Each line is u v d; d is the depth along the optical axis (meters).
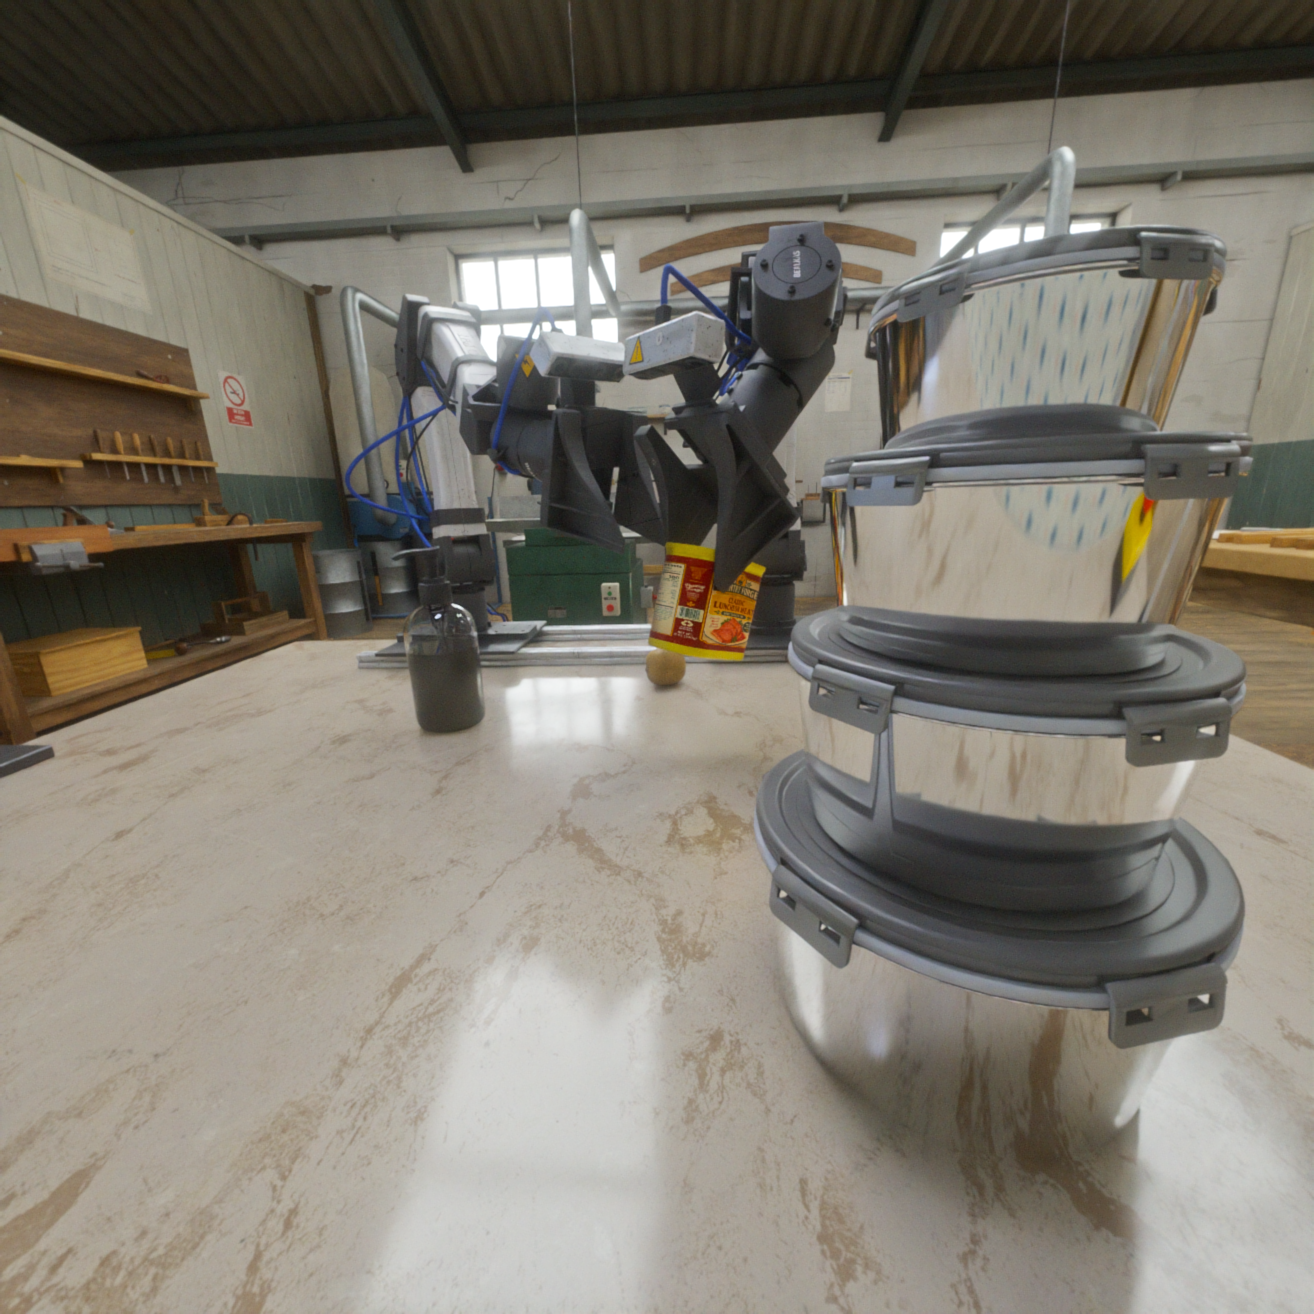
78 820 0.440
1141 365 0.157
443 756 0.531
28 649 2.421
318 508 5.017
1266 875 0.335
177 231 3.664
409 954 0.298
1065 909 0.181
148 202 3.456
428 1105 0.222
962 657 0.177
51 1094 0.232
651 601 3.268
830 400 4.970
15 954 0.307
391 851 0.387
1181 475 0.144
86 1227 0.188
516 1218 0.186
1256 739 2.178
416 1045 0.247
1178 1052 0.233
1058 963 0.162
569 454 0.478
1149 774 0.163
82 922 0.329
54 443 2.920
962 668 0.179
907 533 0.176
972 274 0.159
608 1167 0.200
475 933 0.311
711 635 0.455
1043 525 0.156
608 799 0.445
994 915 0.183
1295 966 0.272
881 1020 0.197
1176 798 0.173
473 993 0.273
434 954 0.297
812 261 0.379
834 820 0.218
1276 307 4.584
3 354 2.613
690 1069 0.233
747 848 0.377
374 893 0.345
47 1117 0.223
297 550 3.885
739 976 0.277
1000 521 0.159
